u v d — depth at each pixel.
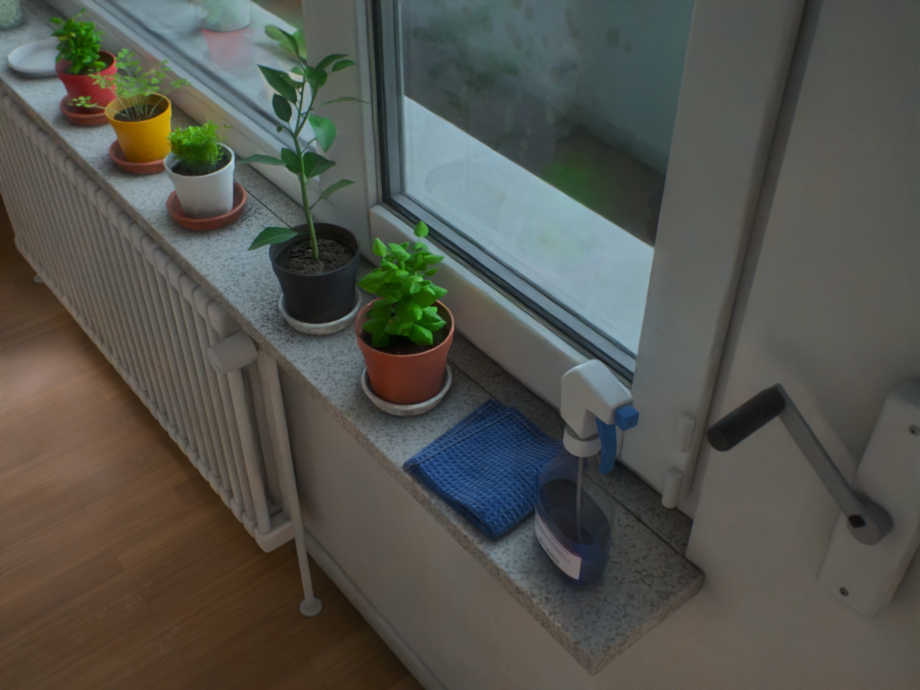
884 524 0.740
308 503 1.995
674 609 1.012
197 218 1.479
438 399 1.181
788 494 0.874
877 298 0.714
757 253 0.839
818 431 0.814
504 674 1.562
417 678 1.879
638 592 1.002
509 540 1.050
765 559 0.936
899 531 0.744
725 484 0.936
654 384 0.988
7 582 2.048
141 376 2.173
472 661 1.647
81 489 2.234
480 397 1.212
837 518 0.839
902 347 0.714
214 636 1.955
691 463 1.006
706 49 0.764
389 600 1.851
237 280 1.384
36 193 2.242
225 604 2.010
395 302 1.125
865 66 0.645
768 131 0.759
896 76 0.631
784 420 0.765
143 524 2.161
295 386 1.764
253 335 1.328
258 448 1.907
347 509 1.822
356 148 1.265
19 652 1.927
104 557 2.095
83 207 1.931
